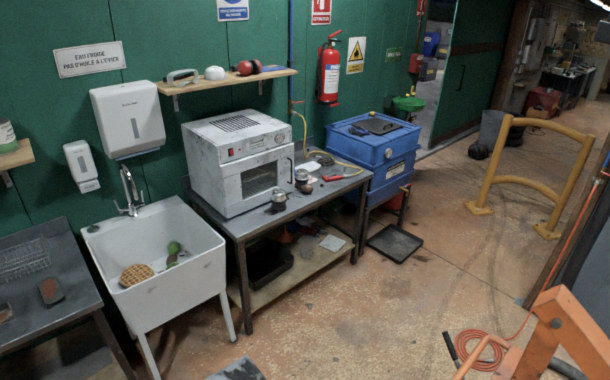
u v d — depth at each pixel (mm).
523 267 2757
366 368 1976
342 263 2769
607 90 9233
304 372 1946
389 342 2137
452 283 2599
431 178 4102
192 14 1679
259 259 2438
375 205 2661
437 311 2360
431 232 3164
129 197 1782
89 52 1430
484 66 5034
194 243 2035
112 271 1803
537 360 723
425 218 3361
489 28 4654
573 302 665
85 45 1407
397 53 2979
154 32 1591
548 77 7169
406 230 3182
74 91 1455
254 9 1900
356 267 2733
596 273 1909
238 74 1848
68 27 1333
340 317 2304
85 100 1504
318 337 2161
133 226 1804
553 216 3071
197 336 2130
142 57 1603
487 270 2727
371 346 2110
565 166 4547
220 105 2010
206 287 1716
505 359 980
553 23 5990
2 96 1260
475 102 5330
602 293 1908
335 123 2659
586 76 7020
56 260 1472
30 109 1357
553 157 4804
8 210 1439
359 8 2449
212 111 1990
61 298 1256
